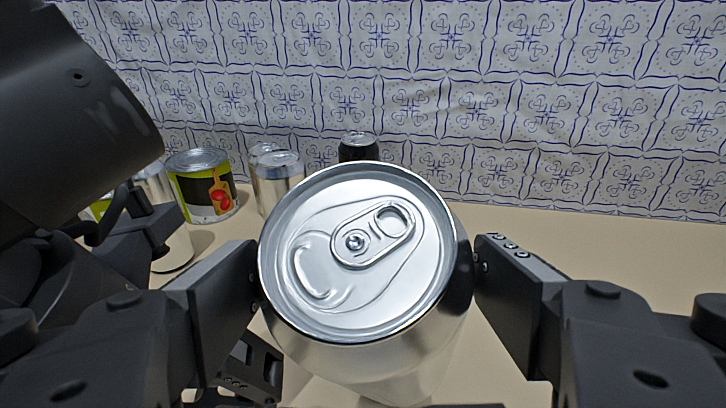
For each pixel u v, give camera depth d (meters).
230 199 0.594
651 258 0.507
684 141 0.520
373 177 0.105
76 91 0.100
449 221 0.087
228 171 0.580
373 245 0.089
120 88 0.107
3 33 0.090
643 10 0.444
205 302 0.068
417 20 0.494
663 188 0.565
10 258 0.108
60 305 0.110
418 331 0.079
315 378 0.350
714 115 0.495
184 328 0.063
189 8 0.540
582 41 0.474
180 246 0.473
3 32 0.090
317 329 0.082
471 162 0.598
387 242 0.089
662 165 0.545
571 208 0.613
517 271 0.072
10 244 0.106
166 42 0.576
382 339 0.073
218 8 0.532
